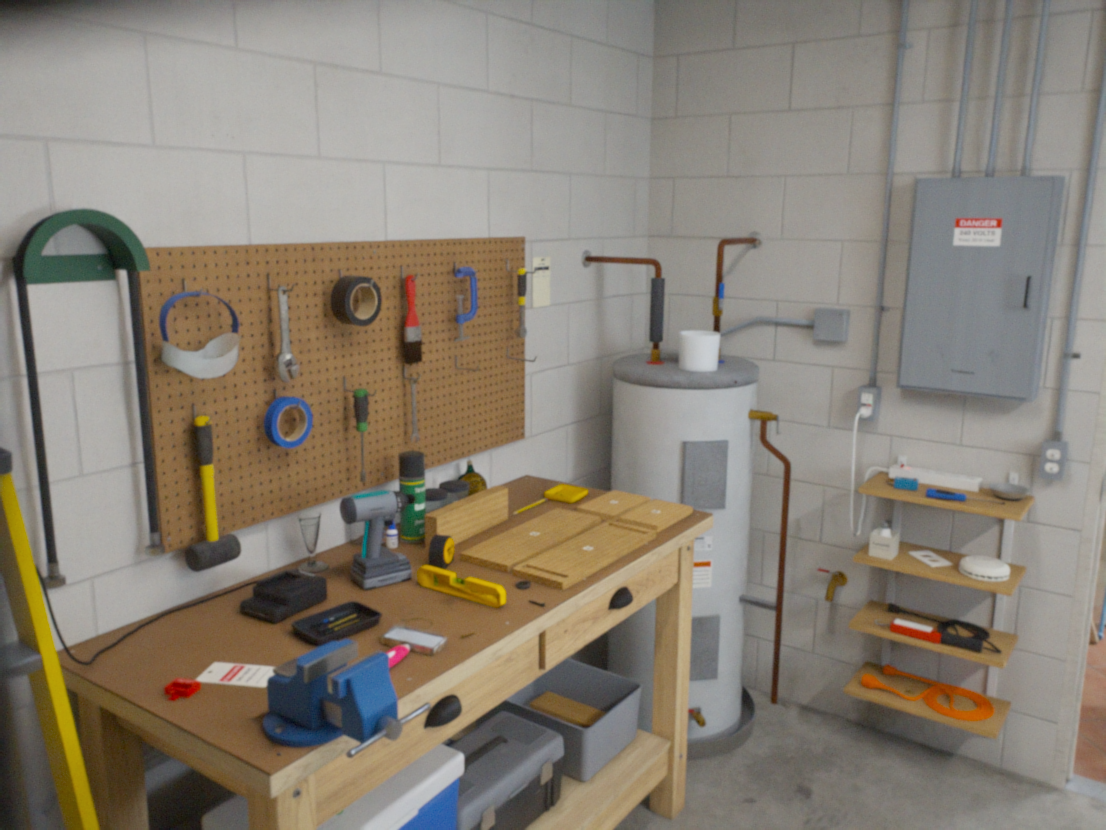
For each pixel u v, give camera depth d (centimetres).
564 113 288.2
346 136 219.3
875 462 305.0
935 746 309.6
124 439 183.7
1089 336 264.7
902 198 286.8
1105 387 264.6
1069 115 258.9
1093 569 277.9
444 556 216.4
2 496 12.5
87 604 182.0
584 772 246.3
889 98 284.3
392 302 234.7
